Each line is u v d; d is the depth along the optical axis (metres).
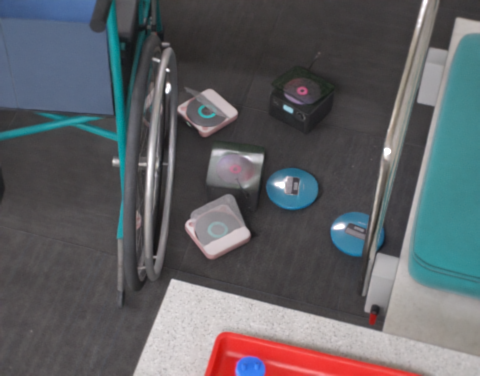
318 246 2.869
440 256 2.206
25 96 2.392
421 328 2.194
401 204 2.968
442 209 2.278
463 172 2.342
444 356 1.618
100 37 2.227
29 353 2.639
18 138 3.084
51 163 3.028
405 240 2.335
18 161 3.029
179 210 2.934
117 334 2.680
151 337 1.625
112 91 2.538
